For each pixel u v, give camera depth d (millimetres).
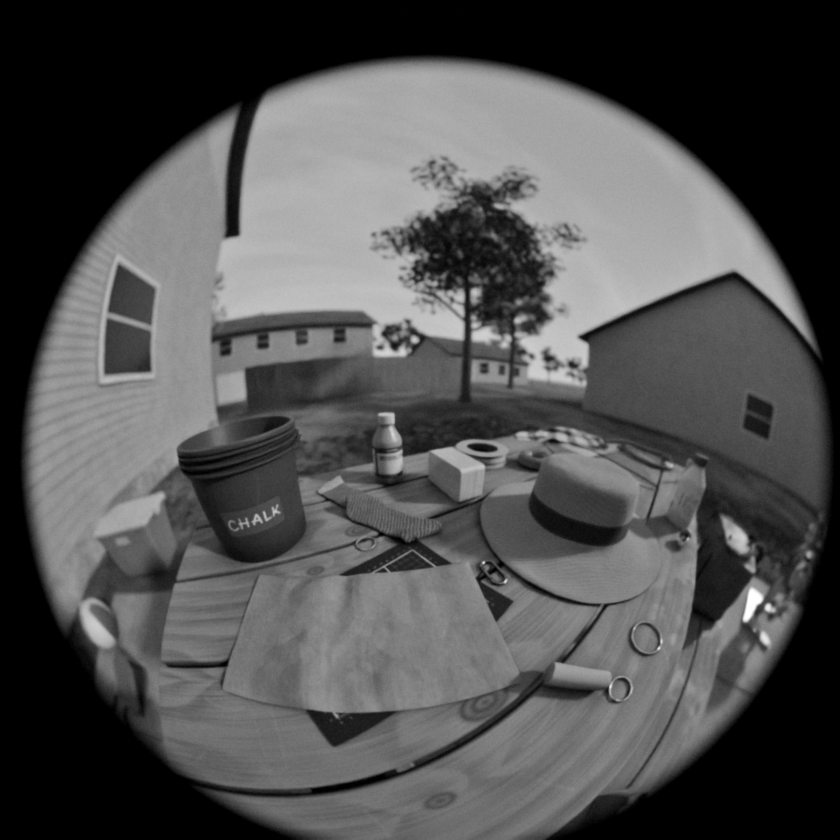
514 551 301
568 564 259
